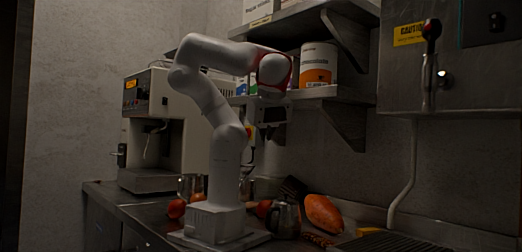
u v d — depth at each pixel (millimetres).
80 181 1567
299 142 1337
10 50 3192
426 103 650
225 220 728
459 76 686
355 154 1124
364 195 1088
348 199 1136
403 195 846
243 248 732
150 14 1780
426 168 935
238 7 1747
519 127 772
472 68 668
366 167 1088
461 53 685
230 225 742
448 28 708
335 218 881
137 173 1323
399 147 1001
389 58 814
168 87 1344
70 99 1532
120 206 1100
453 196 876
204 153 1465
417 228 924
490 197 810
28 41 1418
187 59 799
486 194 817
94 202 1445
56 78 1493
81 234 1575
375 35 1088
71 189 1543
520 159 767
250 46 811
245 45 801
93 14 1591
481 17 657
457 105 686
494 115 717
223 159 769
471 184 844
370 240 748
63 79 1512
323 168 1231
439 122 914
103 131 1632
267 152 1493
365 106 1057
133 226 959
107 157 1647
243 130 872
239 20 1733
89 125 1589
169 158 1499
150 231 853
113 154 1479
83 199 1578
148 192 1296
